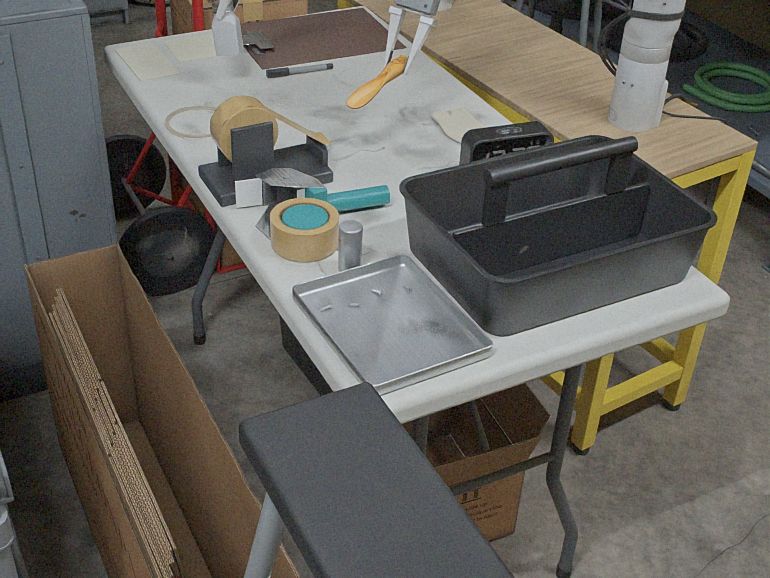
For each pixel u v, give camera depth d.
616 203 1.589
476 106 2.009
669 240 1.475
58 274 2.032
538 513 2.159
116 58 2.124
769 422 2.405
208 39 2.211
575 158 1.485
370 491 0.978
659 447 2.327
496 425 2.077
